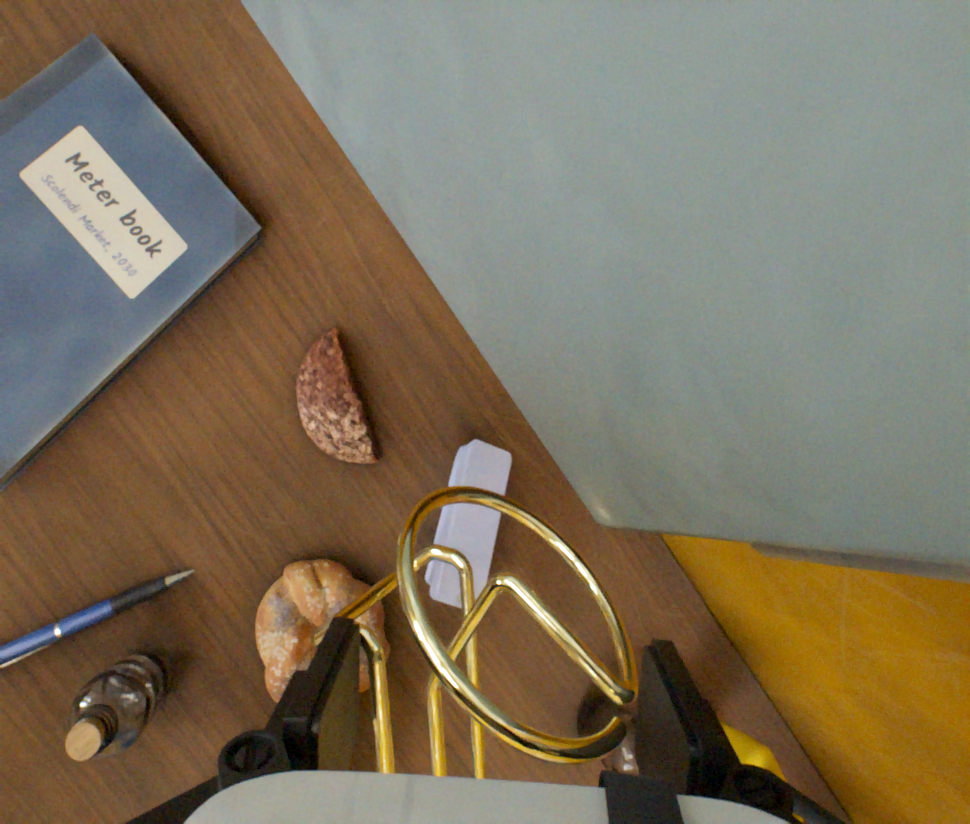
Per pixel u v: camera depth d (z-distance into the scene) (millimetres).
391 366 453
